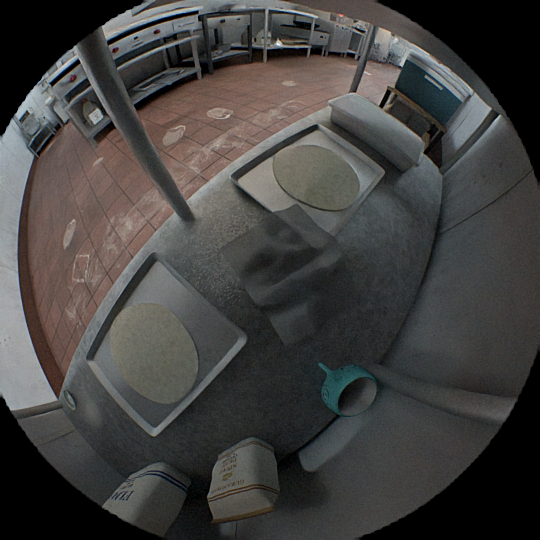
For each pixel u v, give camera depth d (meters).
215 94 0.974
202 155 0.792
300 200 0.500
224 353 0.410
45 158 1.023
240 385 0.392
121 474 0.226
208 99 0.952
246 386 0.391
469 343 0.173
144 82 0.903
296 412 0.374
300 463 0.296
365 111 0.524
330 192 0.511
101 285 0.634
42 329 0.537
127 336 0.403
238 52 1.028
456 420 0.085
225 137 0.825
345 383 0.301
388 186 0.538
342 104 0.523
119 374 0.377
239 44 1.103
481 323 0.163
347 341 0.419
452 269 0.351
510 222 0.119
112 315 0.406
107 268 0.653
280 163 0.533
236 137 0.825
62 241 0.683
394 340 0.445
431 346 0.285
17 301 0.382
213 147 0.806
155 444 0.321
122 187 0.755
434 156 0.890
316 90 1.026
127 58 0.563
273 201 0.503
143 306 0.425
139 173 0.774
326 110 0.644
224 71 1.139
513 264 0.102
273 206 0.499
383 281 0.456
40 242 0.683
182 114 0.904
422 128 0.637
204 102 0.940
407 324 0.435
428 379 0.226
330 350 0.414
